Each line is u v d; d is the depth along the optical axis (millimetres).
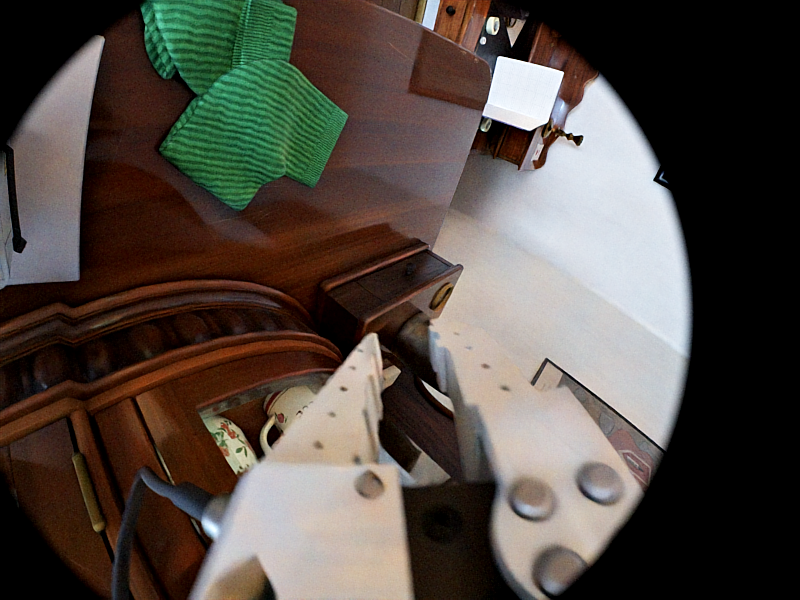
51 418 163
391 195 450
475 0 627
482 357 76
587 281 1276
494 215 1532
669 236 930
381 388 100
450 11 695
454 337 89
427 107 379
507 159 1103
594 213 1149
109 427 181
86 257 217
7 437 144
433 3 1241
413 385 677
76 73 131
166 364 224
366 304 442
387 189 434
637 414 719
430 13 1281
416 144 413
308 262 416
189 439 188
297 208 344
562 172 1191
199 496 65
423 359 487
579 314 1087
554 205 1277
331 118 290
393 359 603
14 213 103
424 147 430
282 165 267
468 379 69
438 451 560
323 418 71
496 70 869
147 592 111
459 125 454
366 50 266
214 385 228
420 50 306
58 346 206
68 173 162
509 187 1412
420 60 316
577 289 1253
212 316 295
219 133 222
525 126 808
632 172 962
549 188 1265
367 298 453
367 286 477
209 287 310
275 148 251
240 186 264
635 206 1002
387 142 373
